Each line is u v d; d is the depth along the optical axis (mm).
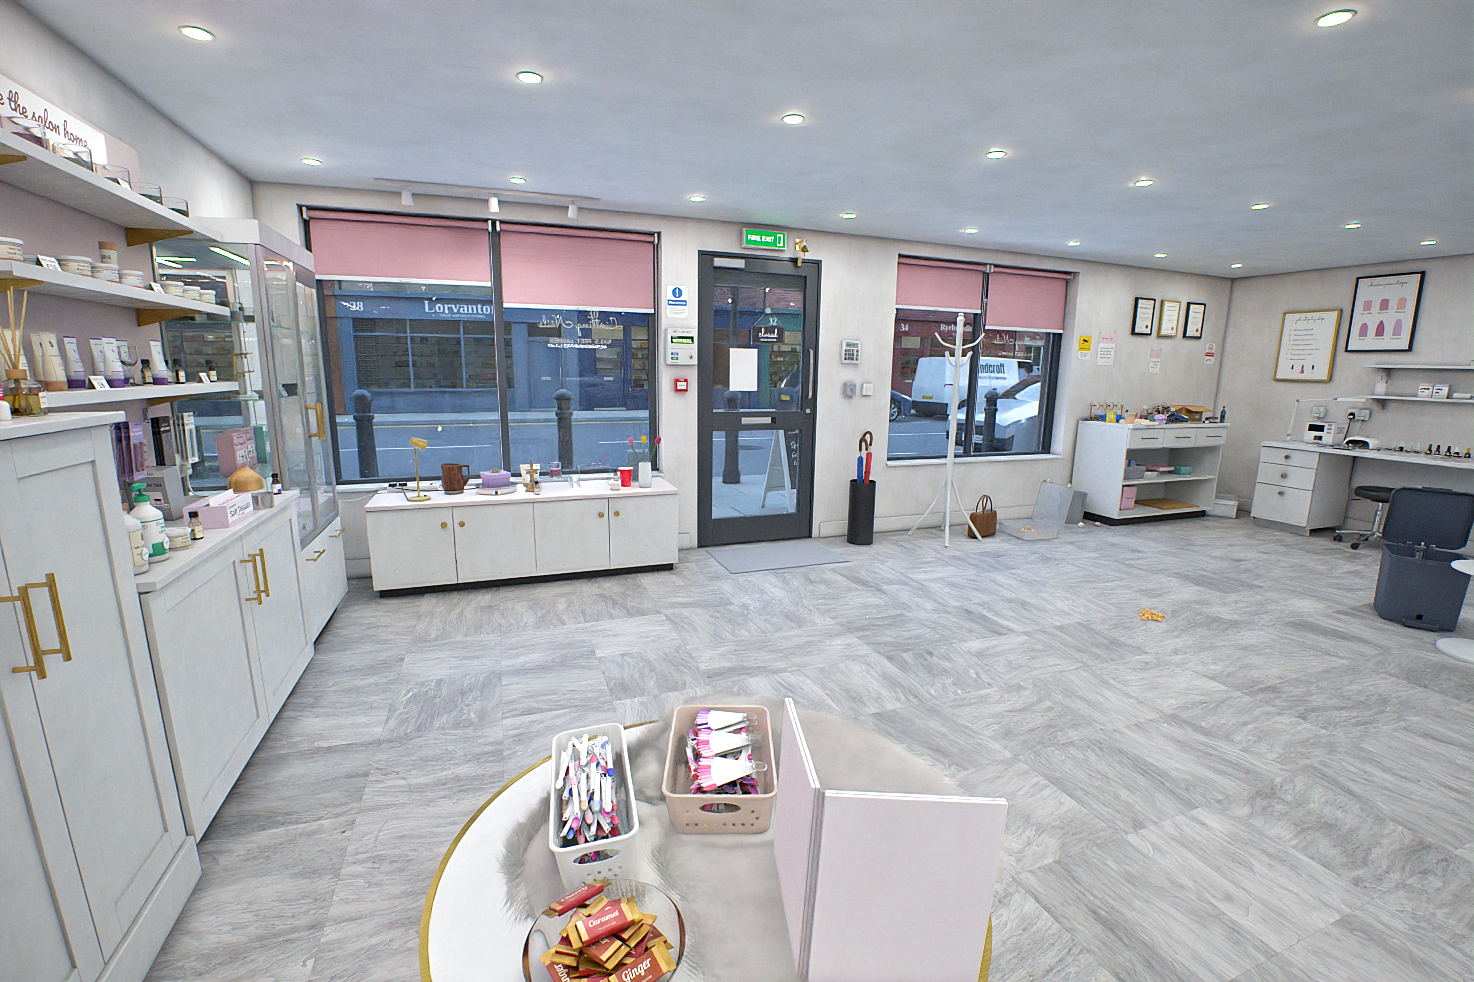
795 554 4541
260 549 2051
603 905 841
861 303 4787
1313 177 3010
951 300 5177
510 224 3907
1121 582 4015
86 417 1223
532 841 1029
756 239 4364
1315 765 2099
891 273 4829
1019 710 2469
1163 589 3887
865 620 3362
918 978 793
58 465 1176
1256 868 1651
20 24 1634
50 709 1110
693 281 4311
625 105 2404
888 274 4822
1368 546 4928
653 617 3366
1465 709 2444
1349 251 4685
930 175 3214
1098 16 1720
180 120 2493
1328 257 4950
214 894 1523
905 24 1800
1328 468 5170
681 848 1029
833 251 4629
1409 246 4414
